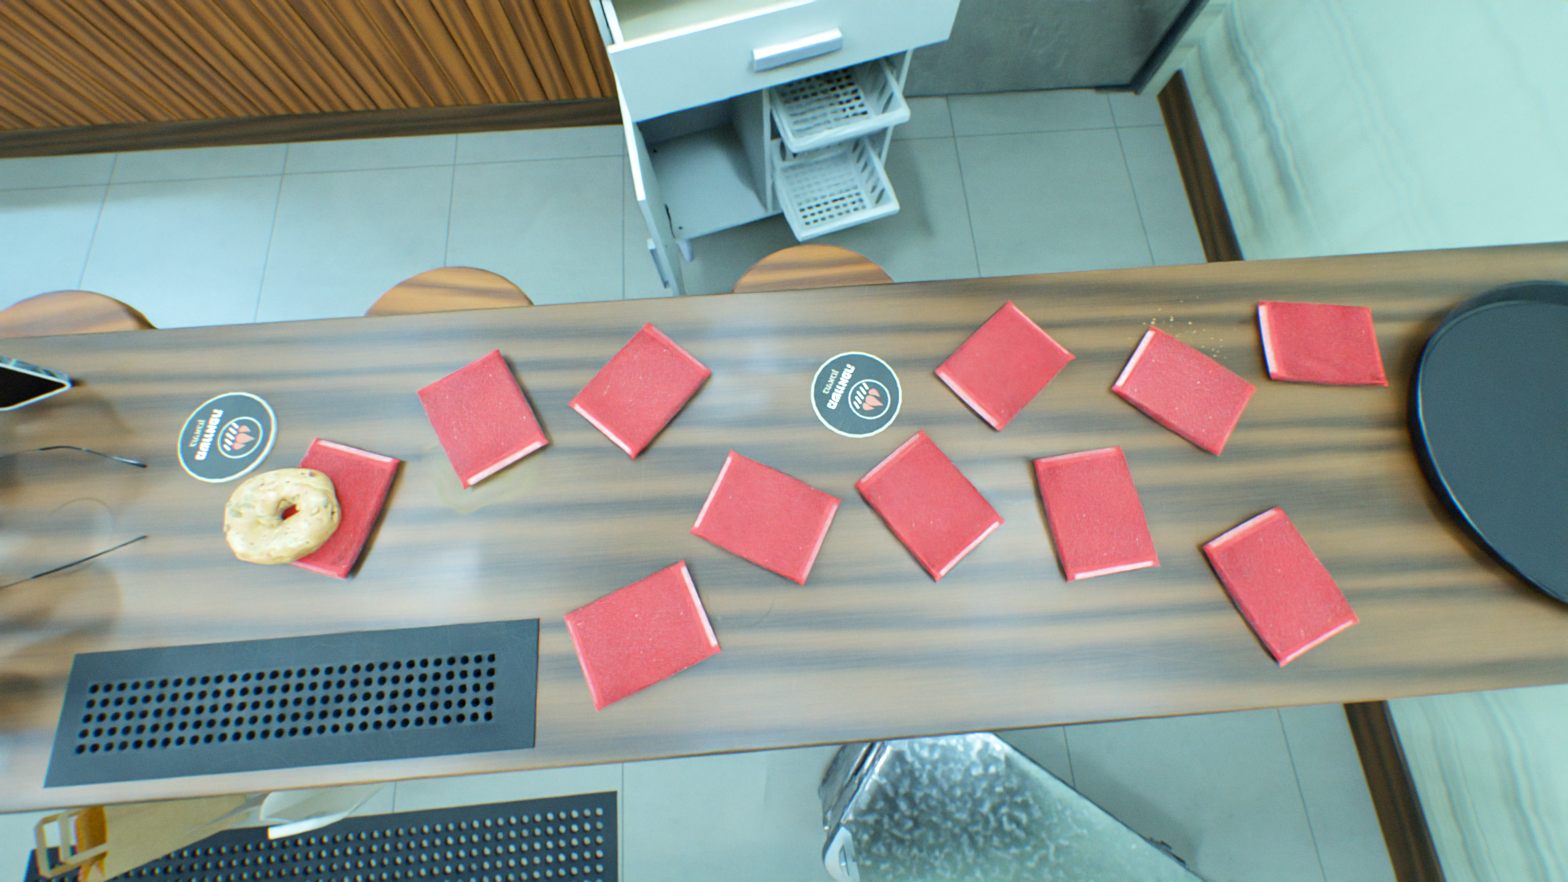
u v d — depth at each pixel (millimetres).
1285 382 555
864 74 1395
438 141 1897
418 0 1477
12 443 531
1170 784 1404
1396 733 1338
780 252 931
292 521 472
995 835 1070
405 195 1841
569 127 1913
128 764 454
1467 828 1215
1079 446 537
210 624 490
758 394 548
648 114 1035
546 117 1865
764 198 1616
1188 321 572
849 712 474
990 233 1817
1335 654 489
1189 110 1822
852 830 1071
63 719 466
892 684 480
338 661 472
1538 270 590
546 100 1806
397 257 1780
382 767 461
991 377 541
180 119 1781
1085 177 1875
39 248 1781
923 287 580
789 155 1624
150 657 477
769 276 919
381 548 508
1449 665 487
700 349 560
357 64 1638
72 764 452
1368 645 491
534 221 1818
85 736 458
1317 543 514
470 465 516
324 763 460
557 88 1765
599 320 568
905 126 1925
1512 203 1072
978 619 495
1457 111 1145
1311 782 1408
